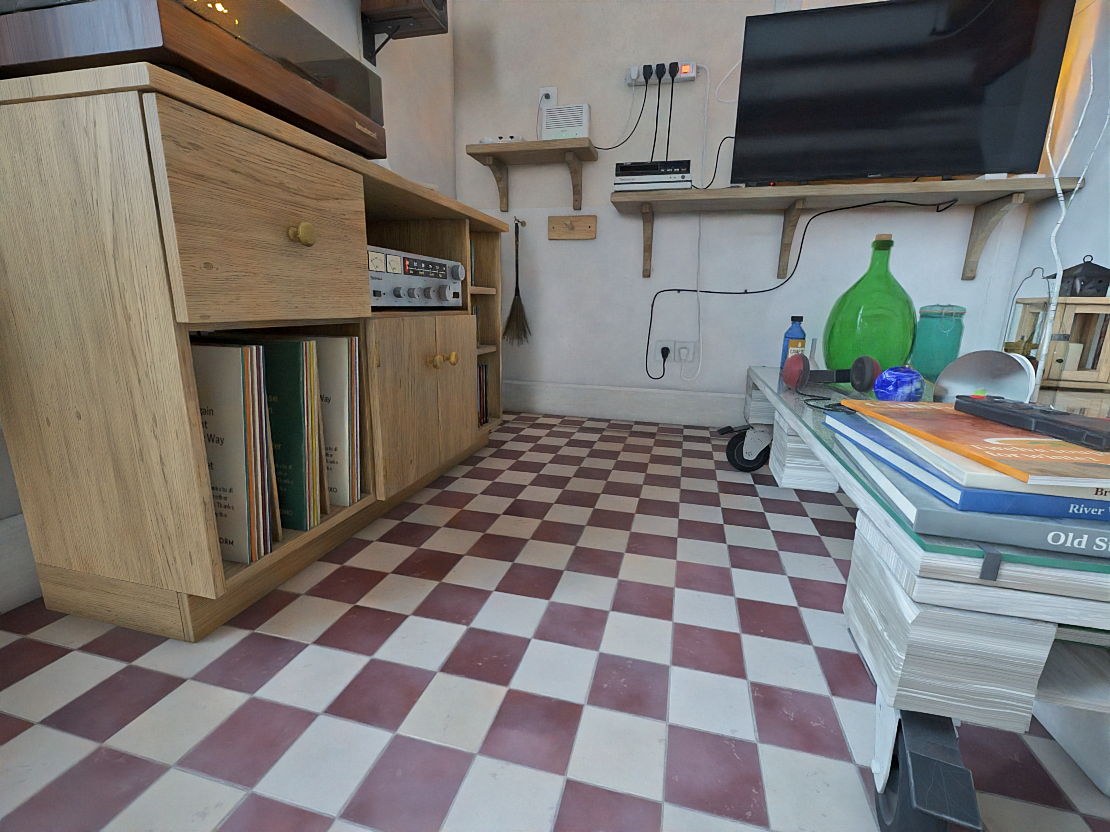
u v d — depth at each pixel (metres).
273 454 0.832
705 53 1.773
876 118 1.583
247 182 0.646
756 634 0.750
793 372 1.040
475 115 2.021
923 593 0.380
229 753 0.537
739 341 1.952
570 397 2.161
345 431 0.920
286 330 0.969
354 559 0.942
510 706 0.607
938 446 0.457
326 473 0.888
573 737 0.565
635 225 1.957
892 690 0.407
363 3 1.394
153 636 0.718
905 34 1.520
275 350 0.806
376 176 0.897
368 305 0.909
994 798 0.505
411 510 1.167
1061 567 0.355
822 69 1.591
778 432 0.956
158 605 0.706
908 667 0.397
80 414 0.662
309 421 0.827
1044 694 0.401
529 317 2.147
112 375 0.632
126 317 0.605
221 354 0.697
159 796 0.489
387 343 0.976
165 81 0.535
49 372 0.659
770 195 1.600
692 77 1.772
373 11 1.399
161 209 0.560
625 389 2.100
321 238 0.782
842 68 1.577
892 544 0.423
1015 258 1.675
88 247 0.596
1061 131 1.511
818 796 0.503
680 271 1.952
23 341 0.659
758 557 0.982
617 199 1.719
